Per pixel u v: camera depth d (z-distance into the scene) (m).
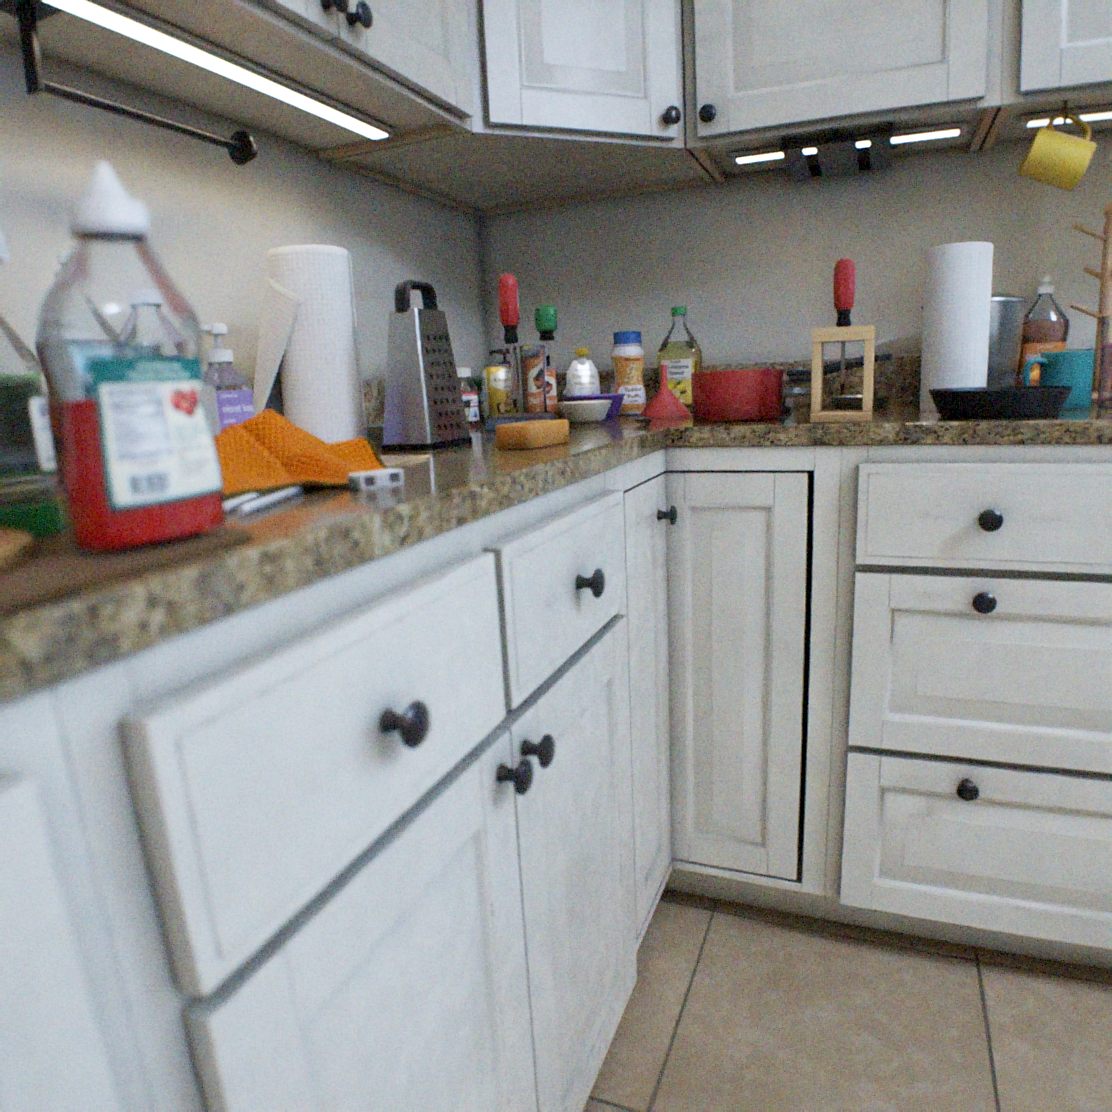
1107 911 1.122
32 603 0.321
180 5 0.815
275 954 0.419
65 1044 0.301
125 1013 0.350
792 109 1.330
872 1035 1.136
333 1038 0.474
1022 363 1.499
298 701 0.428
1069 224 1.474
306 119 1.204
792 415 1.396
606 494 0.938
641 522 1.163
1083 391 1.225
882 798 1.216
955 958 1.277
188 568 0.376
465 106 1.214
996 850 1.161
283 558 0.436
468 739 0.618
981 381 1.299
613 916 1.033
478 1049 0.658
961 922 1.205
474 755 0.643
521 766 0.656
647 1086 1.077
